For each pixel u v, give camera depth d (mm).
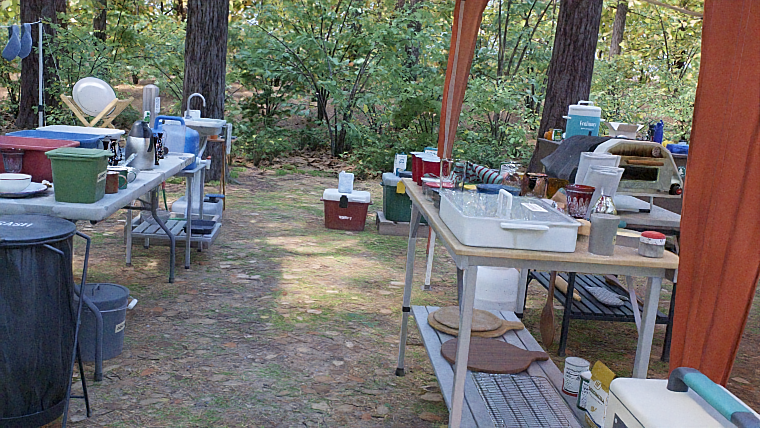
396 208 5962
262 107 14395
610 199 2111
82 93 3862
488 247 1815
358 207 5963
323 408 2739
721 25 1311
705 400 998
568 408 2149
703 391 1003
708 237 1308
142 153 3450
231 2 29281
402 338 3085
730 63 1289
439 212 2173
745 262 1293
